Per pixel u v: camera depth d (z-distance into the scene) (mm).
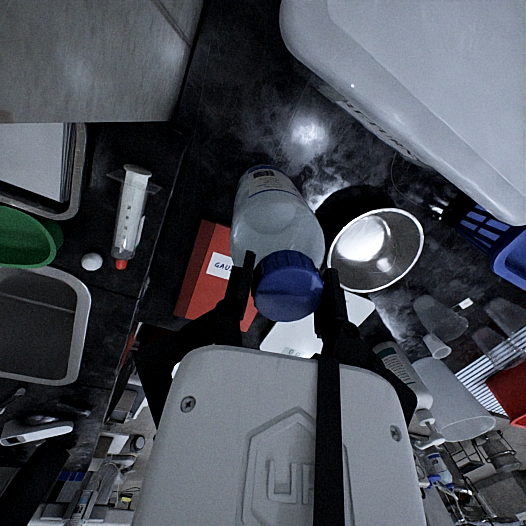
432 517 1309
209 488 71
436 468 1506
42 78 100
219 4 243
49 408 562
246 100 289
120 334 453
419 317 524
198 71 270
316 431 84
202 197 347
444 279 470
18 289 577
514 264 456
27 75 94
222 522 67
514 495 3772
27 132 237
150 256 369
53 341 557
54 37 98
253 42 261
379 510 76
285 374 97
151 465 74
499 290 499
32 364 507
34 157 248
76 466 737
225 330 119
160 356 112
